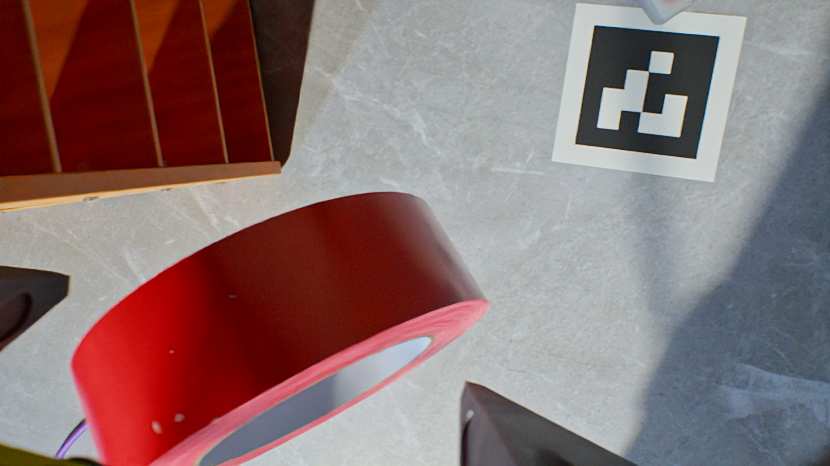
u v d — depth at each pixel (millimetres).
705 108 282
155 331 100
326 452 352
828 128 273
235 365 95
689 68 281
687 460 308
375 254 110
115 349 103
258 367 95
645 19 283
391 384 337
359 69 315
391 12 308
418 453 339
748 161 282
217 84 316
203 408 94
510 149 305
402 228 119
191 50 262
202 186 344
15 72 167
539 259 309
